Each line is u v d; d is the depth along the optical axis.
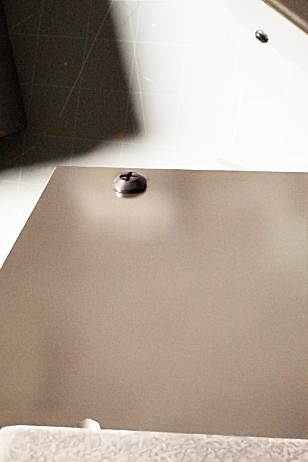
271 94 0.371
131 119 0.384
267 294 0.144
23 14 0.398
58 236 0.161
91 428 0.089
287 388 0.127
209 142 0.375
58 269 0.153
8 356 0.136
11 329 0.141
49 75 0.393
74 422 0.124
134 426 0.123
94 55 0.389
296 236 0.157
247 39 0.374
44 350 0.136
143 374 0.131
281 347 0.134
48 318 0.143
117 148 0.384
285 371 0.129
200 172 0.177
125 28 0.387
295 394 0.126
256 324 0.138
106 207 0.168
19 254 0.158
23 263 0.155
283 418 0.122
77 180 0.177
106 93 0.387
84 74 0.390
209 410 0.124
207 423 0.122
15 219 0.393
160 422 0.123
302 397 0.125
